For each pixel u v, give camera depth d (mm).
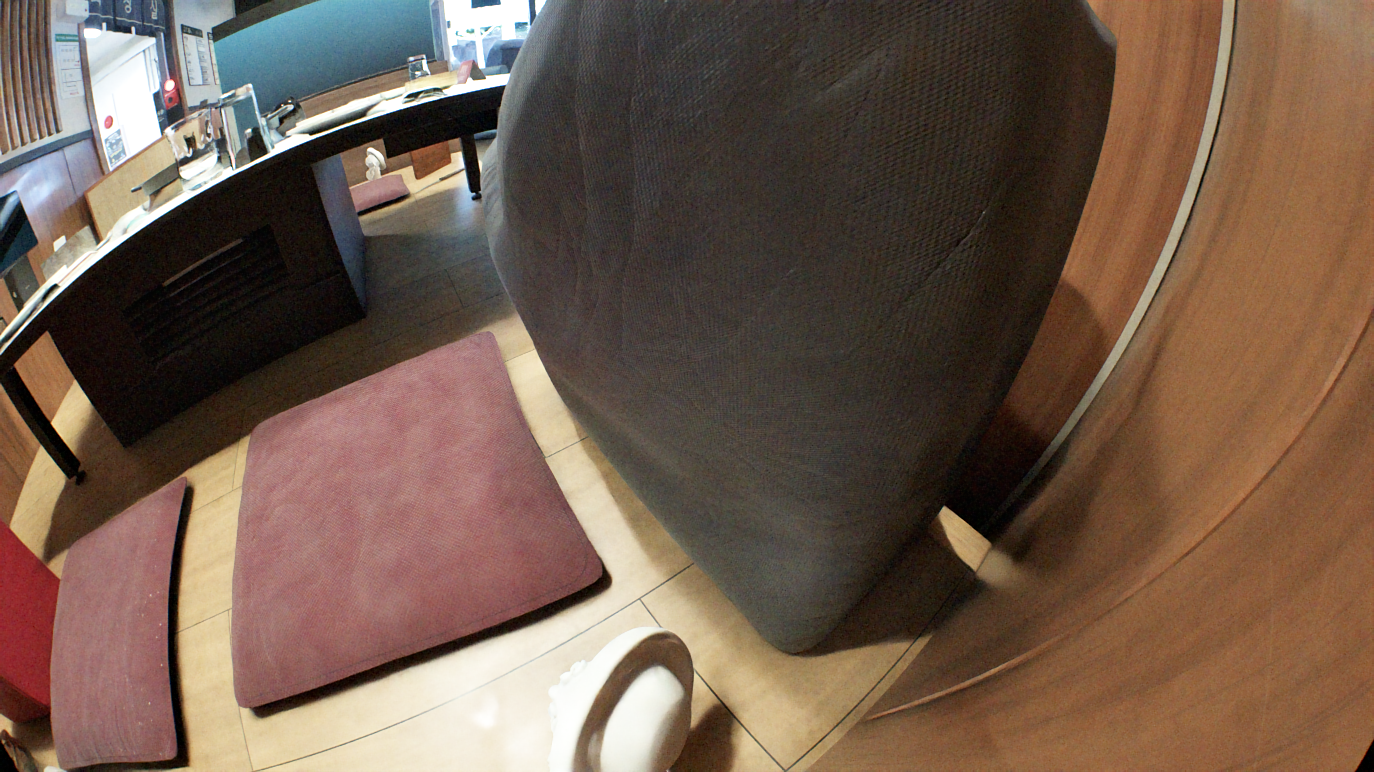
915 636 303
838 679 283
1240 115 85
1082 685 66
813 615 235
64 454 233
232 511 348
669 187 119
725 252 122
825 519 172
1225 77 103
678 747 182
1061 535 181
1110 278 267
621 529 397
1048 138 70
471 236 930
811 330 120
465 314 676
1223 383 75
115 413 341
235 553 287
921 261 92
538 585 322
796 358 130
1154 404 143
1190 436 88
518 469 401
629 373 215
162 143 756
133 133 1537
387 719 230
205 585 264
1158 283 227
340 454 392
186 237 376
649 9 85
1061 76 61
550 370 393
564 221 165
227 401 495
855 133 81
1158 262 222
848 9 65
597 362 239
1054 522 212
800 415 144
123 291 307
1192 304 134
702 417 190
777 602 260
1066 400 341
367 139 475
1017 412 396
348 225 755
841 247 100
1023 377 379
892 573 353
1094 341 299
